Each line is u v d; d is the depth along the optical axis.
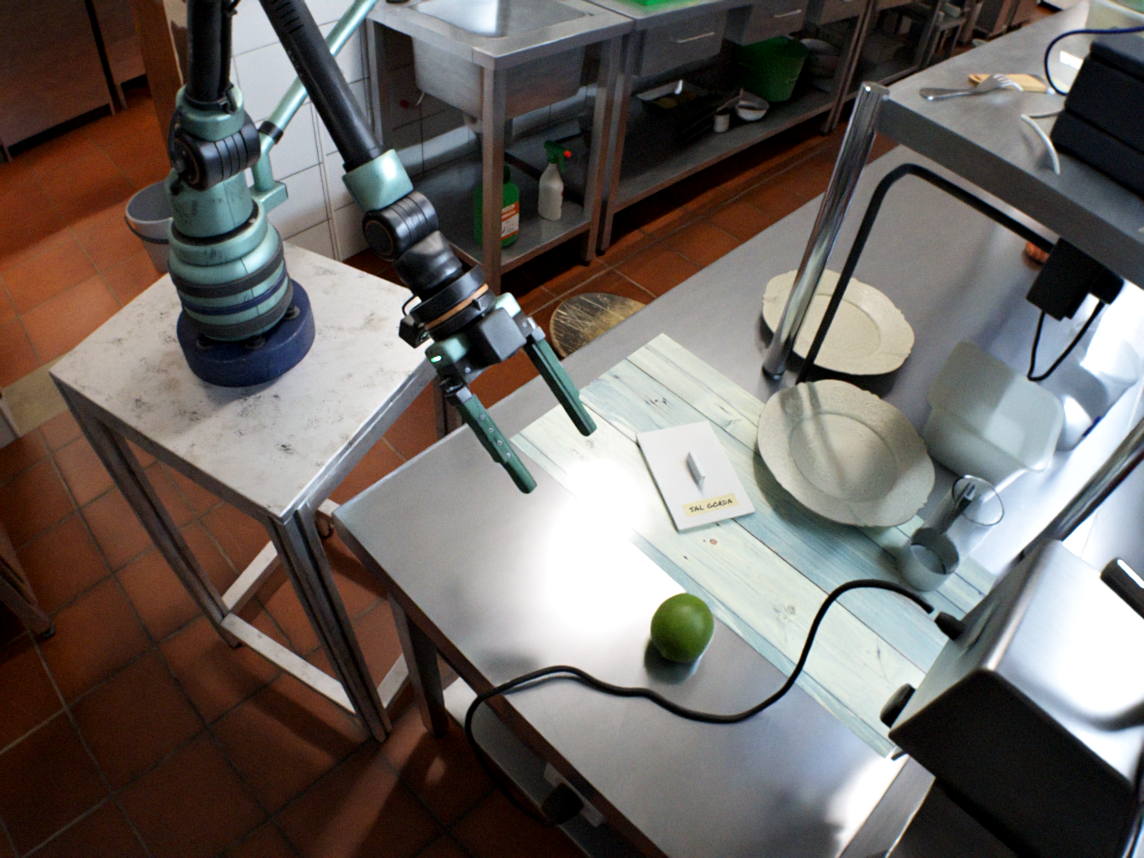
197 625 1.551
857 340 1.032
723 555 0.800
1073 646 0.377
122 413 0.825
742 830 0.608
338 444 0.816
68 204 2.622
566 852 1.302
